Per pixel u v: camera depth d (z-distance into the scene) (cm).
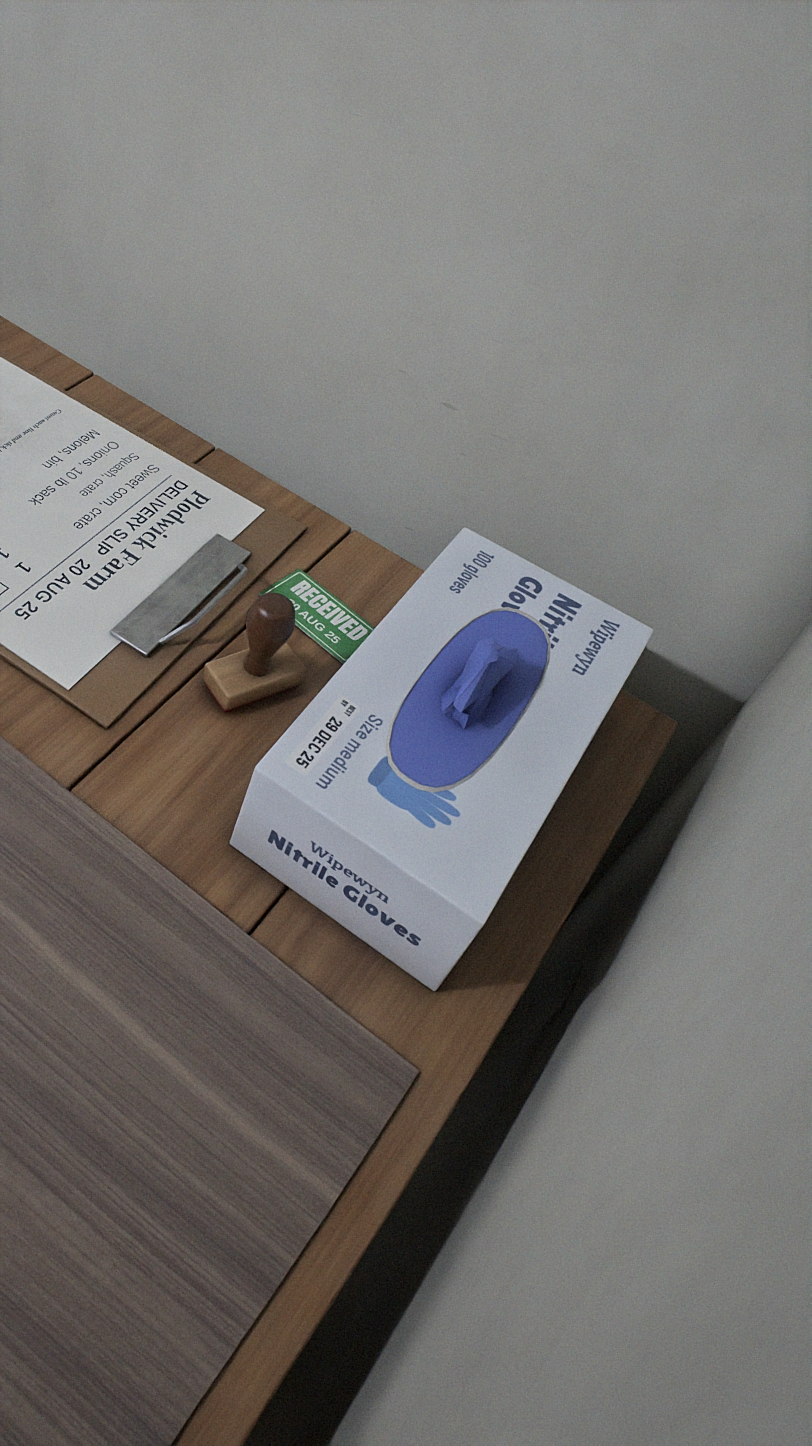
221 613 69.9
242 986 52.9
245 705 65.2
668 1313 21.8
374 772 54.3
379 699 57.6
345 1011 53.0
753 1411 17.2
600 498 73.8
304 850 54.6
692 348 65.2
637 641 63.3
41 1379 40.8
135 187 85.4
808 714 49.4
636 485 71.7
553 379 71.7
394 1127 49.5
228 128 77.6
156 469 78.6
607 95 61.1
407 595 63.4
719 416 66.1
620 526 73.9
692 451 68.3
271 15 71.3
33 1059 49.3
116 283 91.6
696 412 66.9
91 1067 49.4
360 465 85.0
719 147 58.8
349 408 83.0
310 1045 51.4
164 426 83.0
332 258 77.5
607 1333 24.1
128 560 71.8
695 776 74.6
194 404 92.8
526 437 75.0
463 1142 66.8
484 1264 39.7
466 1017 53.6
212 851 58.1
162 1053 50.2
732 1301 19.6
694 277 63.1
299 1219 46.1
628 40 59.0
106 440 80.1
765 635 71.2
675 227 62.4
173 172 82.4
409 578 74.9
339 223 75.8
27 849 56.4
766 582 69.4
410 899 51.6
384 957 55.3
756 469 66.3
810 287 59.4
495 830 52.9
